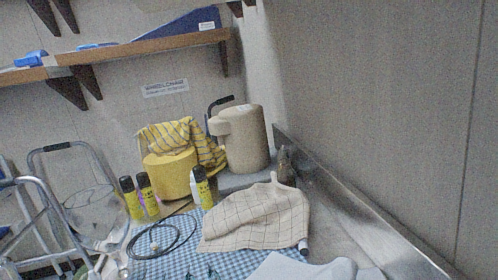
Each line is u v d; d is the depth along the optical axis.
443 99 0.273
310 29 0.543
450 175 0.285
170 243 0.576
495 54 0.217
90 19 1.383
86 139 1.556
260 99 1.198
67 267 1.769
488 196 0.249
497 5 0.208
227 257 0.509
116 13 1.396
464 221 0.280
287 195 0.595
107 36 1.419
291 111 0.786
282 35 0.719
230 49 1.551
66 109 1.489
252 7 0.978
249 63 1.271
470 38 0.234
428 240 0.339
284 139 0.837
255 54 1.099
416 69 0.299
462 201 0.277
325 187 0.582
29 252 1.698
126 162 1.638
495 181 0.239
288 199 0.585
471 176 0.261
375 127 0.398
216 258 0.511
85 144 1.464
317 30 0.513
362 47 0.387
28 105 1.449
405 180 0.357
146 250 0.567
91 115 1.522
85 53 1.191
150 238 0.591
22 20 1.332
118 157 1.621
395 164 0.371
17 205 1.598
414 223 0.358
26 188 1.578
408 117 0.327
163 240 0.590
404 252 0.353
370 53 0.372
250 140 0.765
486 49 0.223
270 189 0.714
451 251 0.306
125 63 1.474
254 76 1.220
